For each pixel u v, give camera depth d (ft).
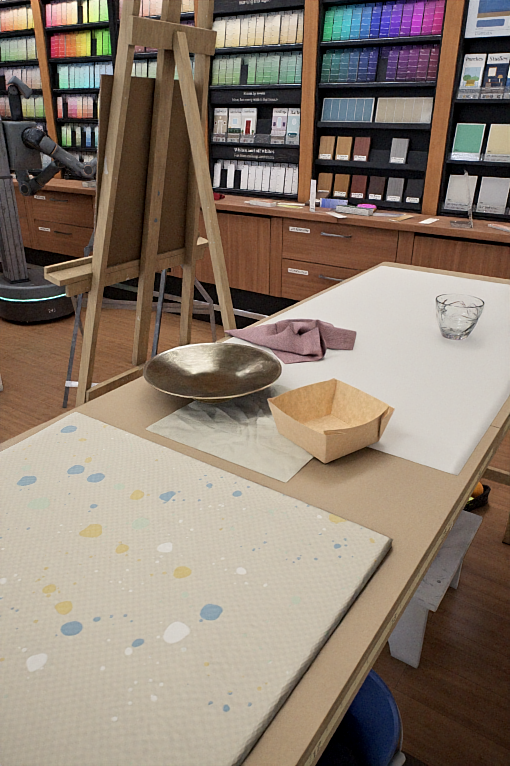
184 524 2.081
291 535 2.018
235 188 12.309
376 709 3.804
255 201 11.109
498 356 3.615
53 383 9.838
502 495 7.044
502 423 2.830
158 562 1.906
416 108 9.867
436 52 9.381
